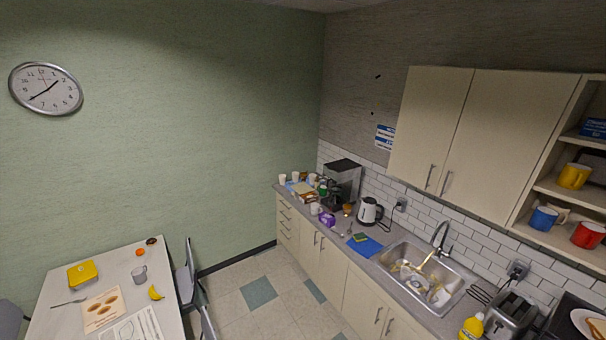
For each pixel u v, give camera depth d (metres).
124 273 1.738
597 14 0.991
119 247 1.990
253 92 2.138
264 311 2.268
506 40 1.242
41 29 1.319
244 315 2.227
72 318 1.437
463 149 1.226
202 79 1.866
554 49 1.111
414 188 1.875
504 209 1.135
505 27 1.234
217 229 2.473
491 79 1.067
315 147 2.816
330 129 2.570
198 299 2.356
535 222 1.115
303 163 2.804
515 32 1.207
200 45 1.773
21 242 1.617
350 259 1.758
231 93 2.032
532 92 0.967
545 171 1.088
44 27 1.323
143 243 2.014
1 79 1.307
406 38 1.673
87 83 1.506
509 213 1.122
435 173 1.376
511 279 1.375
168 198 2.066
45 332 1.361
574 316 1.051
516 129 1.034
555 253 1.263
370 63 1.965
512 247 1.418
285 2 1.839
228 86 1.996
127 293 1.596
